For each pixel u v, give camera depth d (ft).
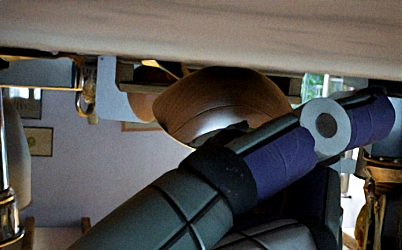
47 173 20.429
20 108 19.737
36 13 0.260
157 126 21.182
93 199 21.065
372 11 0.306
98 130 20.637
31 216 20.562
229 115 0.756
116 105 2.423
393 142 1.487
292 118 0.529
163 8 0.276
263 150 0.506
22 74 1.268
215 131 0.754
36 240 19.304
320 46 0.302
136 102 1.888
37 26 0.262
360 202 24.242
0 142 1.381
